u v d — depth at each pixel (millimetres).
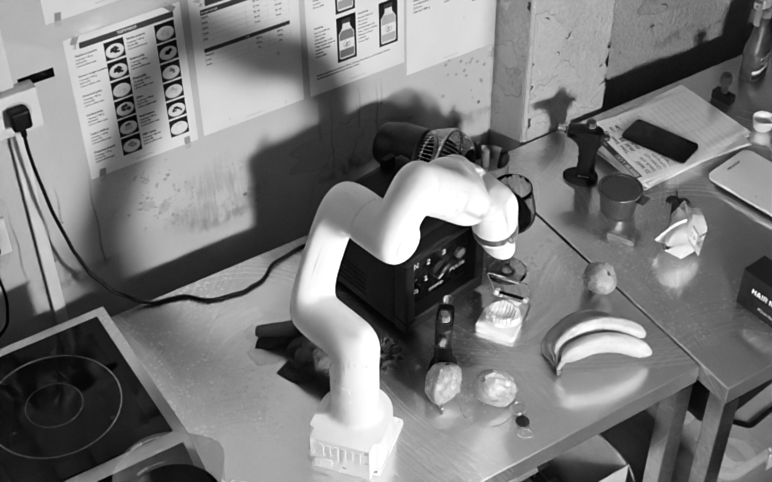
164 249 2675
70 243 2442
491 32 2809
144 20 2319
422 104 2829
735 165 2801
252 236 2789
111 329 2358
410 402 2362
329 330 2117
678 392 2438
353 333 2100
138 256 2648
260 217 2768
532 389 2380
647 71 3190
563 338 2371
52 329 2360
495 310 2496
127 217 2571
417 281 2444
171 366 2432
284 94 2600
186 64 2427
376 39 2644
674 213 2638
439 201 2023
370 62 2672
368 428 2222
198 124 2528
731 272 2591
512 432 2309
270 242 2829
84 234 2538
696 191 2769
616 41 3060
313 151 2737
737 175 2777
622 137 2860
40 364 2294
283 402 2366
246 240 2787
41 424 2196
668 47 3179
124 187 2522
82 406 2224
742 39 3323
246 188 2697
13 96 2233
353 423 2213
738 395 2412
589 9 2757
